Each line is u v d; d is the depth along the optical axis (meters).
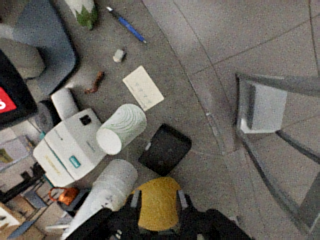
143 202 0.274
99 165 0.425
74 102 0.346
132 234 0.073
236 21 0.898
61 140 0.252
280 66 0.924
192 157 0.344
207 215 0.099
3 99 0.162
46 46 0.306
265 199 1.371
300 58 0.873
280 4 0.801
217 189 0.362
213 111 1.191
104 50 0.302
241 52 0.978
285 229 1.458
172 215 0.266
